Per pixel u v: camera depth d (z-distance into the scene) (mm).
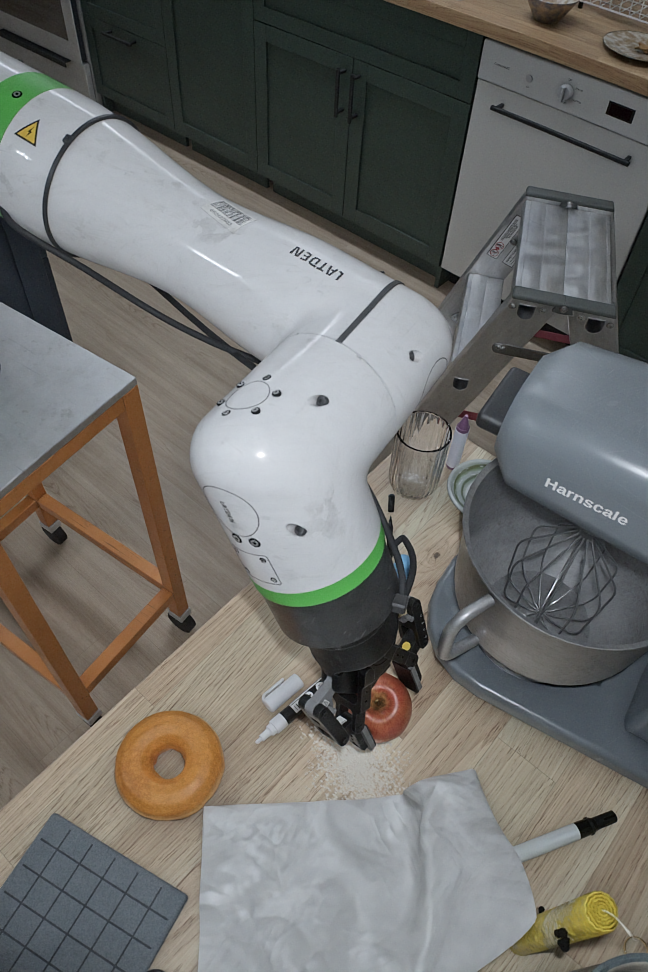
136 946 589
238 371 2318
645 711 662
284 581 476
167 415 2190
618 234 2012
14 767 1545
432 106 2164
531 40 1826
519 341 1464
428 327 506
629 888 639
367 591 501
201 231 526
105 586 1826
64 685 1369
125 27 2863
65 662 1329
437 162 2284
